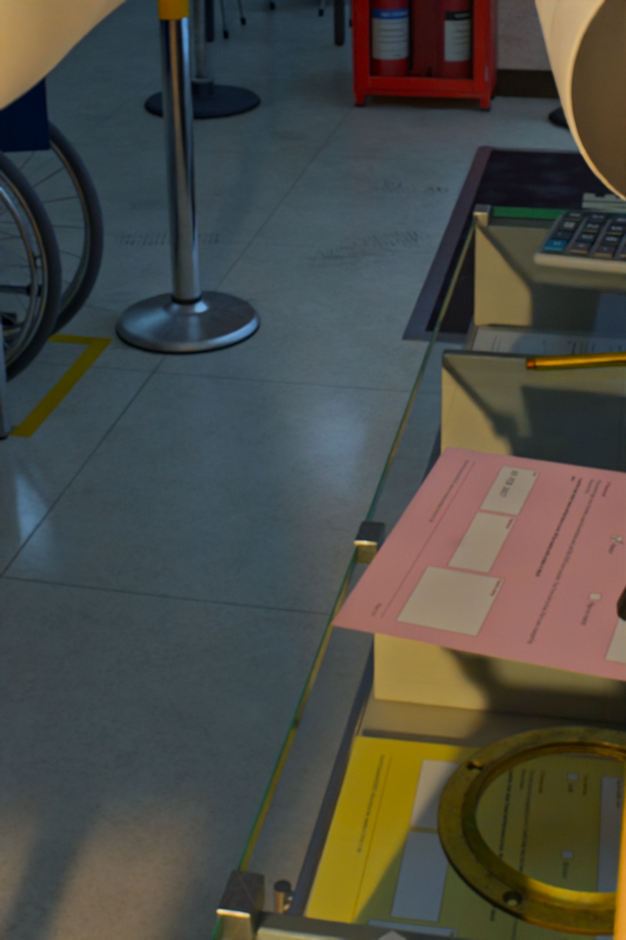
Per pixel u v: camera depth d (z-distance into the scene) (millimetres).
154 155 4648
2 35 365
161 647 2180
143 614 2263
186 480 2670
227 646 2181
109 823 1815
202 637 2203
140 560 2413
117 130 4933
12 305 3481
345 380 3066
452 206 4125
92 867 1740
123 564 2402
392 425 2867
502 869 589
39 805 1847
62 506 2584
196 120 5036
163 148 4721
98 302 3493
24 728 1997
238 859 1753
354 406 2949
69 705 2046
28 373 3117
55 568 2390
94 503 2593
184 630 2221
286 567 2388
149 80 5595
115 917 1662
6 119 2894
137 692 2075
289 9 6870
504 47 5232
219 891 1702
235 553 2431
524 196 4182
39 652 2168
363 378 3073
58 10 382
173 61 3153
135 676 2111
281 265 3710
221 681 2098
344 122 4980
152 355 3200
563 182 4298
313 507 2572
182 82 3170
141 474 2693
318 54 5964
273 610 2270
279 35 6325
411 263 3708
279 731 1988
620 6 360
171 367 3139
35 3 370
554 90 5225
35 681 2099
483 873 590
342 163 4533
